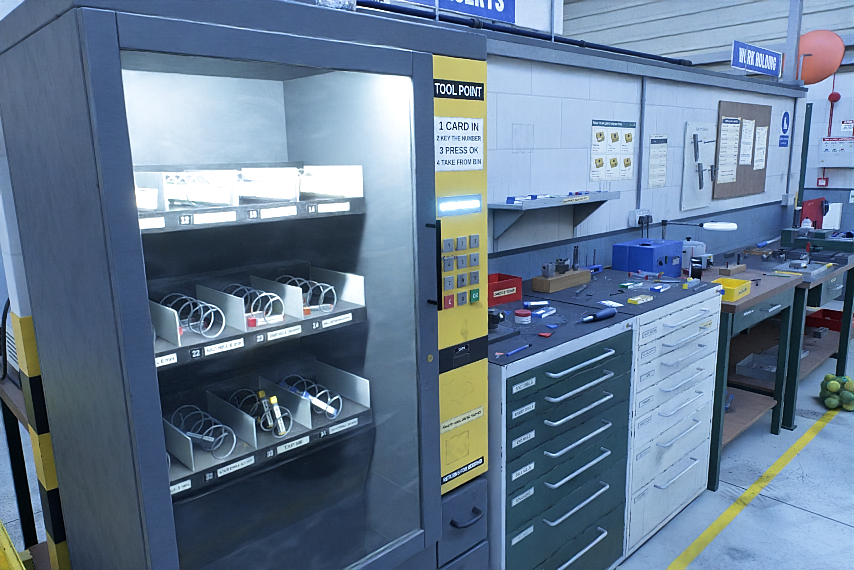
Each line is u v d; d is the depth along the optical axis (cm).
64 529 161.0
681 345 245.4
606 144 312.3
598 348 200.8
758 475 303.4
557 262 263.2
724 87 395.1
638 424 227.3
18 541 263.5
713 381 271.9
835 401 373.5
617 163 321.8
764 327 480.7
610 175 318.8
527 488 183.5
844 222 631.5
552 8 275.3
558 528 198.6
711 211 410.3
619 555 231.1
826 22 618.8
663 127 350.7
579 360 193.8
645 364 225.1
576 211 299.6
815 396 398.6
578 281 266.1
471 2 241.2
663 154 354.4
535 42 263.9
